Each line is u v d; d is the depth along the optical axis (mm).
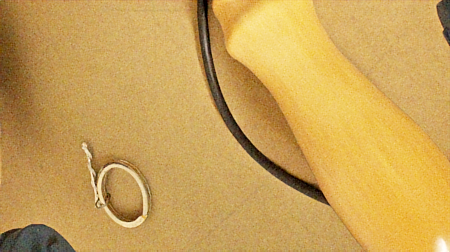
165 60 210
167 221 228
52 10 249
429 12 145
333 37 164
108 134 241
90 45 237
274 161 187
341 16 161
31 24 262
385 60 155
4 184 309
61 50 251
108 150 243
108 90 235
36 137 278
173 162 218
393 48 153
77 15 239
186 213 219
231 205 203
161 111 217
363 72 160
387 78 156
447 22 63
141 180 229
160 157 223
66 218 275
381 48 155
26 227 84
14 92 283
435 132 150
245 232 202
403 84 153
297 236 187
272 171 184
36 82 269
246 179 196
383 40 155
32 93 273
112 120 237
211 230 212
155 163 225
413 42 149
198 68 200
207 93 200
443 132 149
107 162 245
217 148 202
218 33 191
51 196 280
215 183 206
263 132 187
